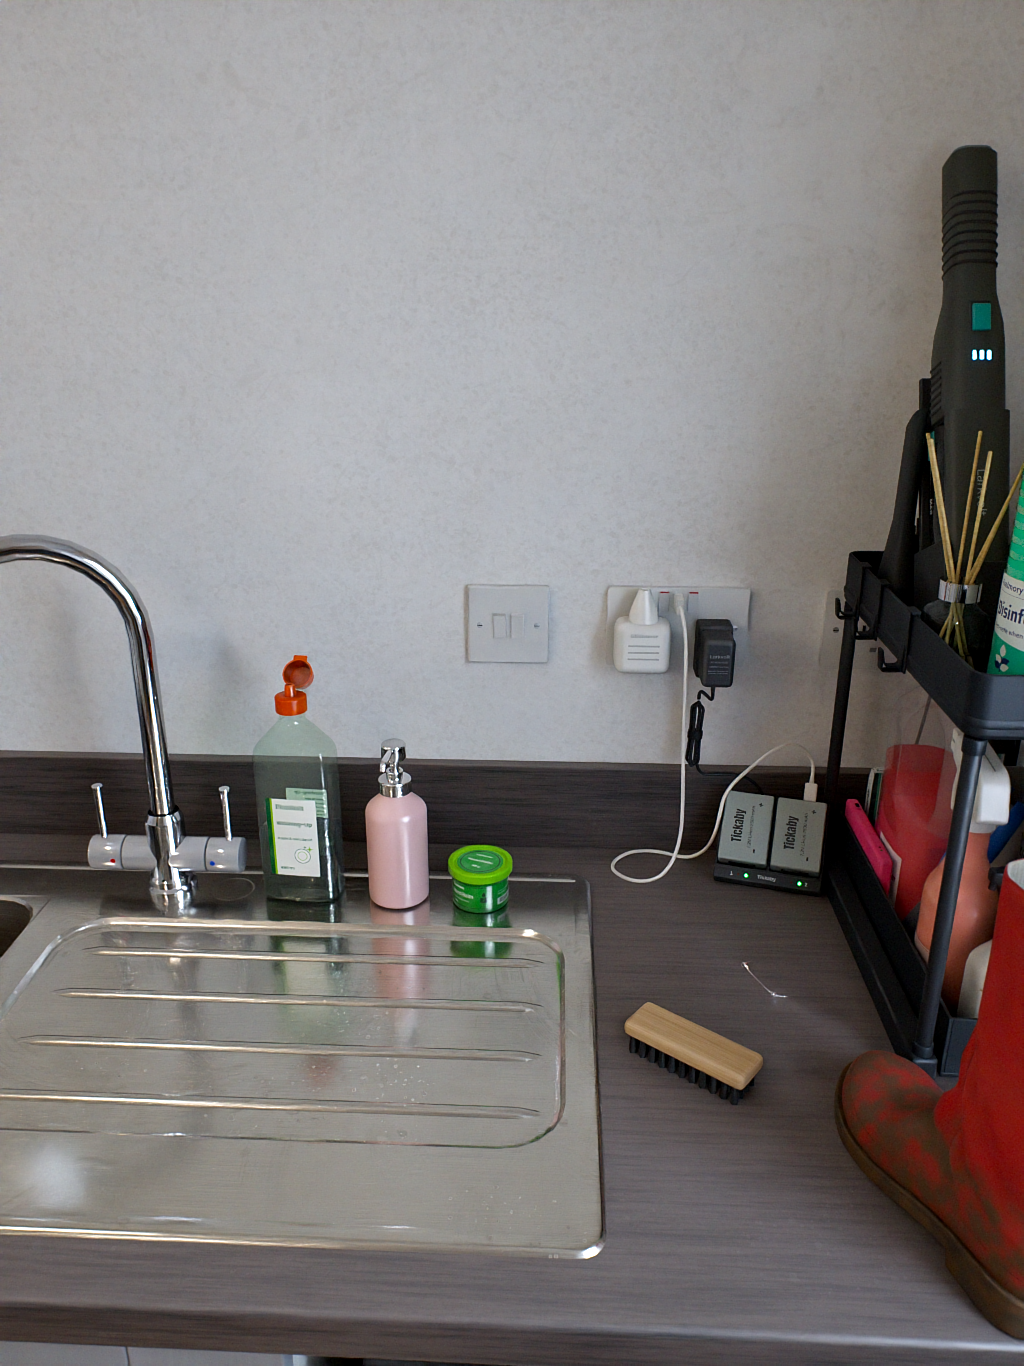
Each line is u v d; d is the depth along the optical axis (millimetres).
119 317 1045
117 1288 681
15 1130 815
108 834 1115
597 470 1074
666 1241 714
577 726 1175
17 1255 705
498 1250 705
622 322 1023
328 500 1099
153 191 1003
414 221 1000
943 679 788
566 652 1145
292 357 1050
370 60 955
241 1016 942
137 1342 679
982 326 891
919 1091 781
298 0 941
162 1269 694
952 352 900
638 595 1083
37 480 1107
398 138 976
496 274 1013
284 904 1095
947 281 921
